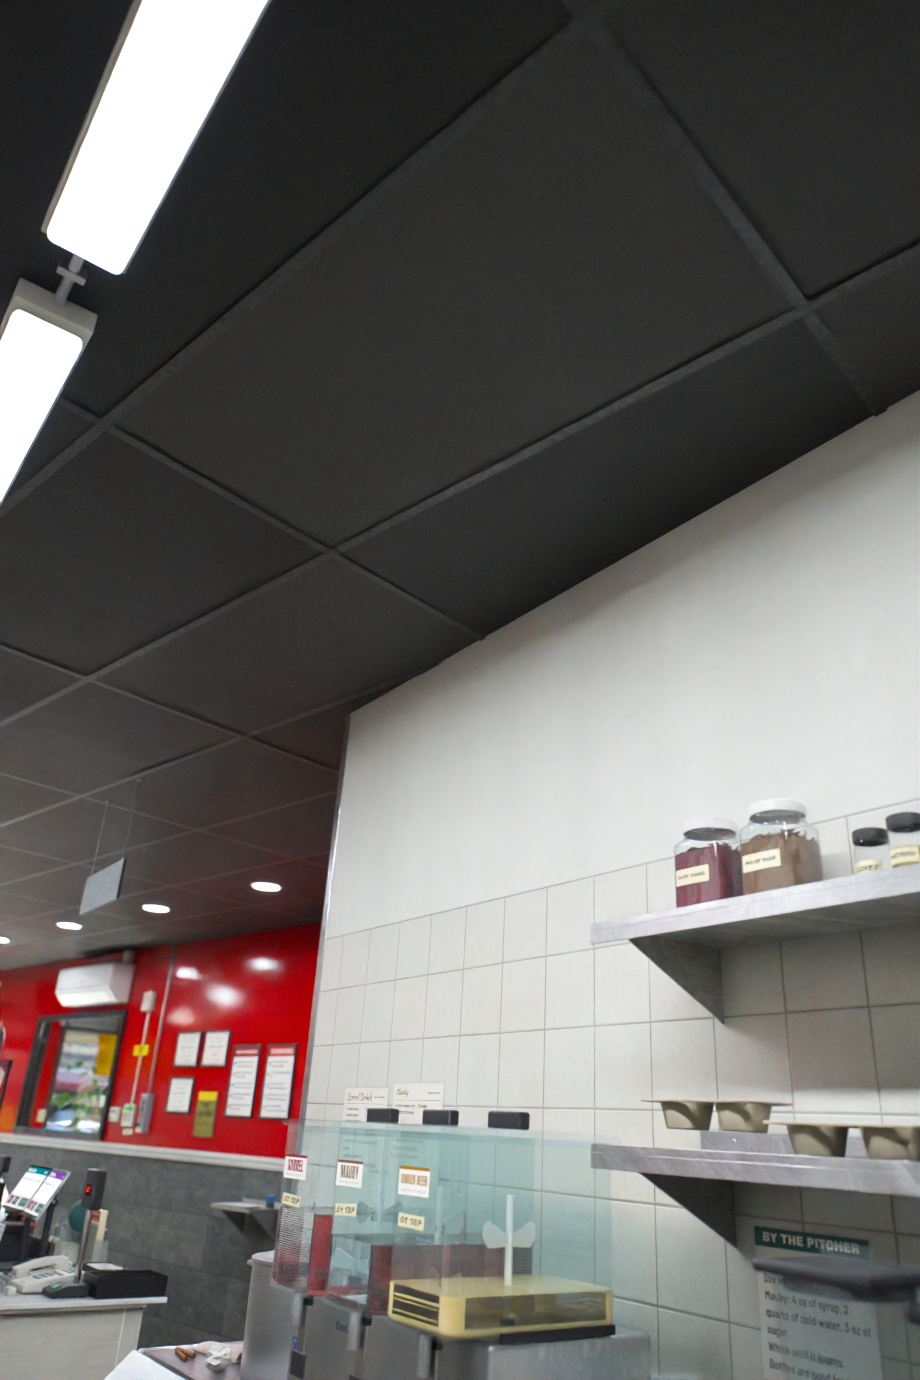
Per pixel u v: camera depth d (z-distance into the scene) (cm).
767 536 194.4
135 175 134.3
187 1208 648.2
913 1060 140.6
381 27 122.2
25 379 172.9
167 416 192.3
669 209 143.8
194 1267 623.3
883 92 126.5
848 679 168.9
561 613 243.9
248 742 354.4
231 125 135.3
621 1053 185.6
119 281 161.8
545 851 221.6
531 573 238.4
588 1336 148.3
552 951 209.8
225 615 266.3
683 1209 164.4
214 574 246.7
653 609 216.0
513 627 259.8
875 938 150.8
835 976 154.4
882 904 137.0
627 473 201.0
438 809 263.3
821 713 171.4
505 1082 209.6
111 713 335.6
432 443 195.5
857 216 143.4
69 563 245.5
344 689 307.4
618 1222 174.5
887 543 170.6
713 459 195.5
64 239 144.7
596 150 135.9
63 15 122.9
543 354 171.7
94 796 424.8
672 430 188.2
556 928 210.9
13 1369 293.6
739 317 161.8
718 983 170.9
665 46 122.6
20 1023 903.0
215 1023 698.5
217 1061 680.1
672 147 134.3
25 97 133.2
